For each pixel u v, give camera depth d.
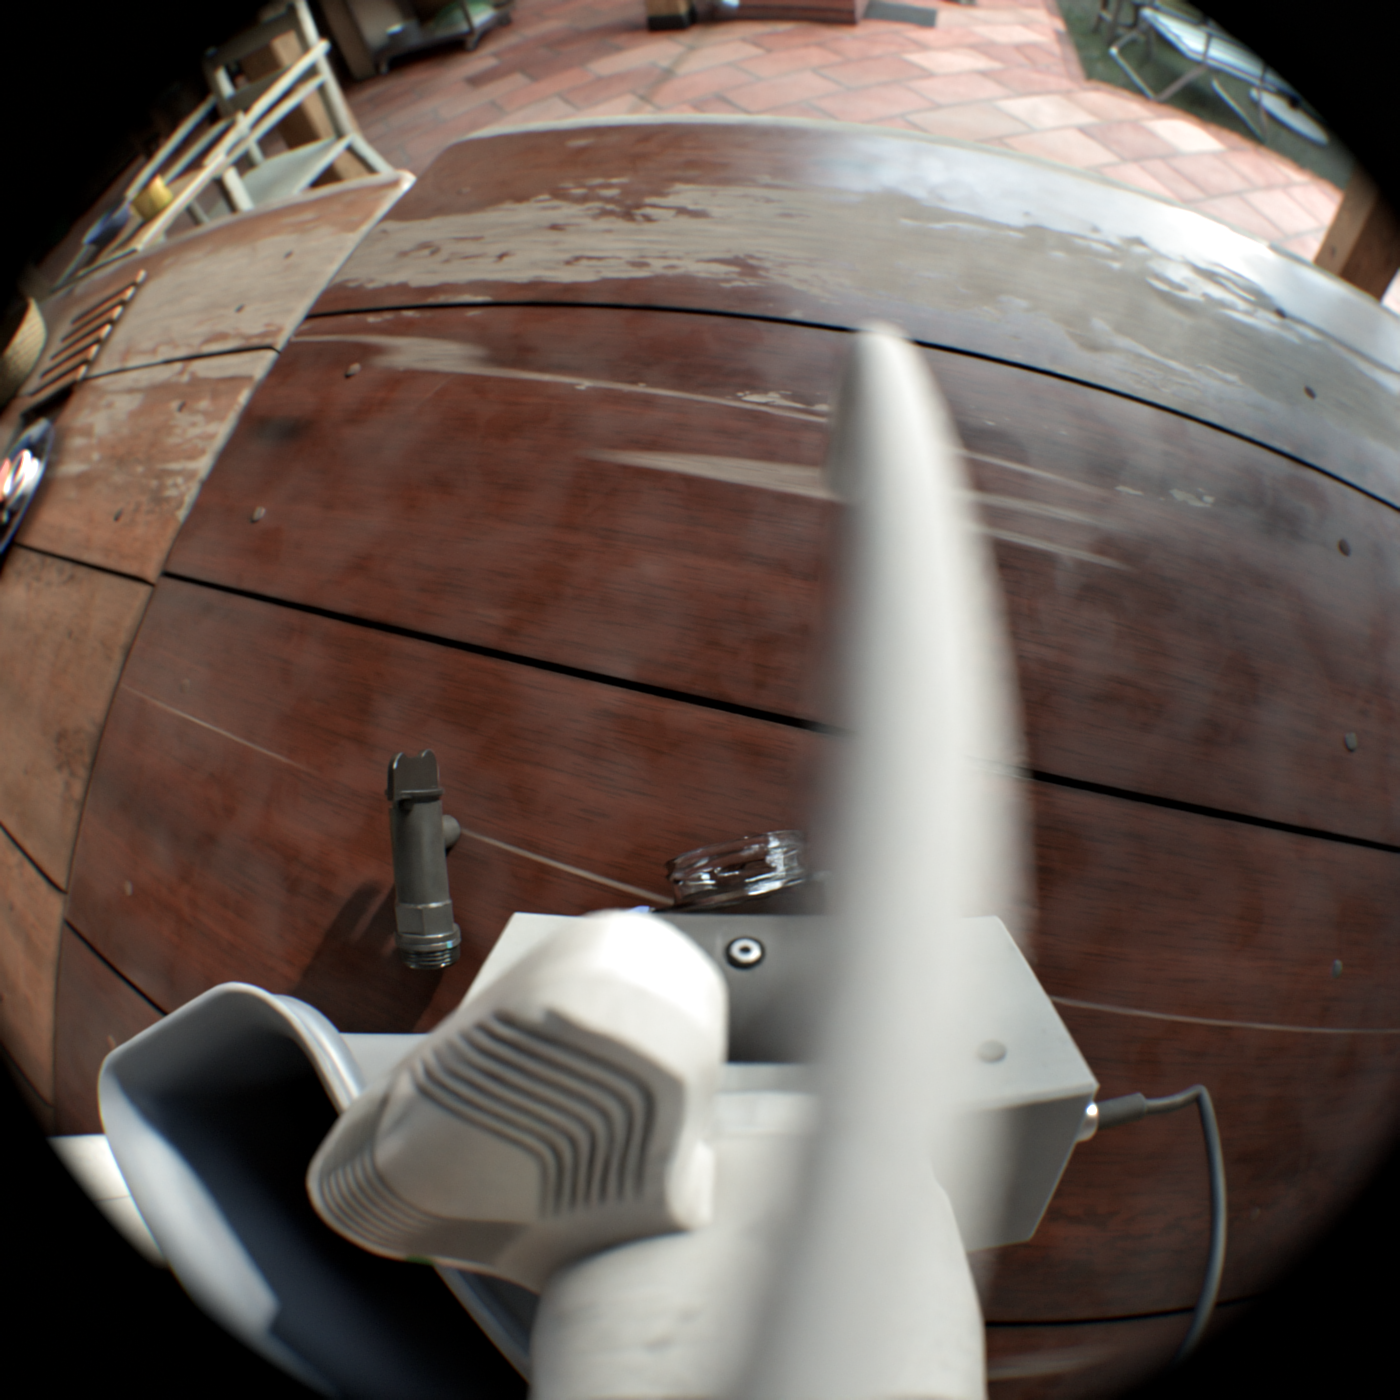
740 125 0.468
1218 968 0.254
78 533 0.442
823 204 0.420
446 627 0.344
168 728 0.346
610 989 0.078
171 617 0.371
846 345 0.375
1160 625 0.307
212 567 0.379
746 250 0.408
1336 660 0.289
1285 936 0.252
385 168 1.155
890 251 0.398
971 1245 0.127
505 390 0.389
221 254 0.553
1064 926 0.271
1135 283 0.379
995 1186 0.122
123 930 0.308
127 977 0.299
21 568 0.448
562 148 0.482
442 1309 0.214
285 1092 0.230
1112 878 0.274
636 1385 0.058
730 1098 0.115
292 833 0.317
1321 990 0.239
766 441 0.358
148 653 0.366
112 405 0.497
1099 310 0.372
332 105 0.937
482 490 0.367
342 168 1.468
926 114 1.670
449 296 0.427
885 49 1.872
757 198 0.428
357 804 0.319
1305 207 1.507
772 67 1.845
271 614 0.360
